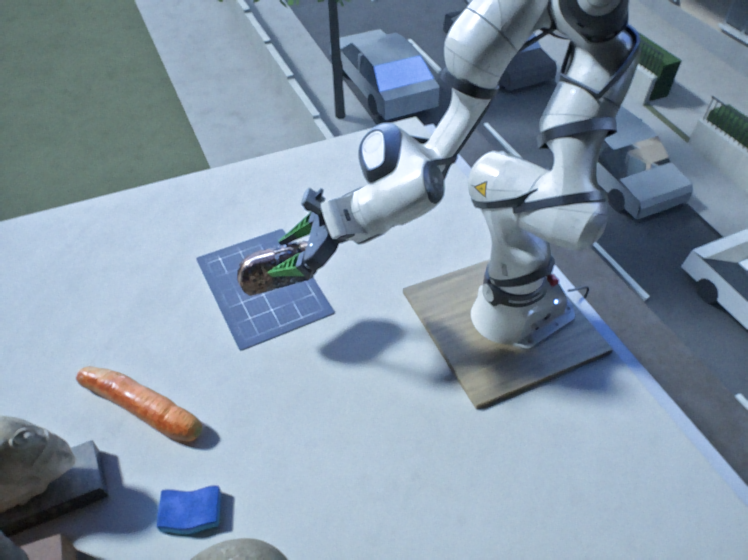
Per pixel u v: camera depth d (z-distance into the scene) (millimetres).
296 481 1131
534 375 1269
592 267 2466
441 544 1062
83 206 1608
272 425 1205
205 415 1217
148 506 1098
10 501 1035
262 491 1118
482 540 1067
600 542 1067
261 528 1075
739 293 13862
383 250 1519
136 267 1471
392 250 1519
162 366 1290
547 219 1056
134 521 1080
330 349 1324
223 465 1150
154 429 1196
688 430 1213
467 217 1600
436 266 1486
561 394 1259
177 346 1324
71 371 1279
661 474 1150
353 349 1325
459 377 1264
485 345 1316
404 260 1498
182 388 1256
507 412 1230
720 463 1169
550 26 1025
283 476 1137
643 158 16468
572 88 1026
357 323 1371
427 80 18104
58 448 1016
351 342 1337
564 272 2446
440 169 1141
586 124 1020
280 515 1090
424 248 1525
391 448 1176
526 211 1075
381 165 1040
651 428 1211
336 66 17215
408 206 1025
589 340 1328
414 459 1163
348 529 1076
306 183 1680
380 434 1195
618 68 1003
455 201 1640
